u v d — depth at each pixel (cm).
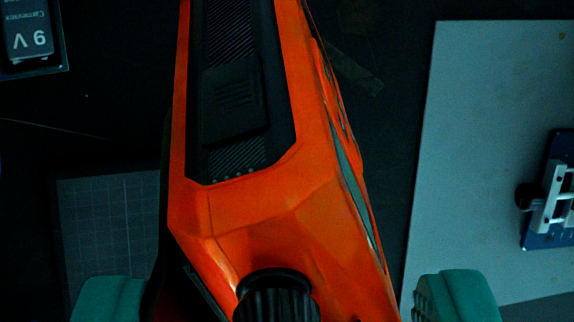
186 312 13.8
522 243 62.6
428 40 51.6
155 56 44.9
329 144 13.3
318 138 13.2
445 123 55.0
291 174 12.2
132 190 46.8
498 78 55.0
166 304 13.2
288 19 16.6
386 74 51.5
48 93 43.3
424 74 52.7
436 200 57.9
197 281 13.7
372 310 14.1
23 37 38.7
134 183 46.7
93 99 44.6
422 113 54.1
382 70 51.3
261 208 11.9
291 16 16.8
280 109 13.7
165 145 16.4
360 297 13.7
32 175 45.2
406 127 54.1
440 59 52.4
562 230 63.6
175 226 12.5
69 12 41.7
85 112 44.8
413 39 51.1
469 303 12.9
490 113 56.1
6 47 38.6
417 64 52.1
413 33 50.9
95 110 45.0
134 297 12.9
